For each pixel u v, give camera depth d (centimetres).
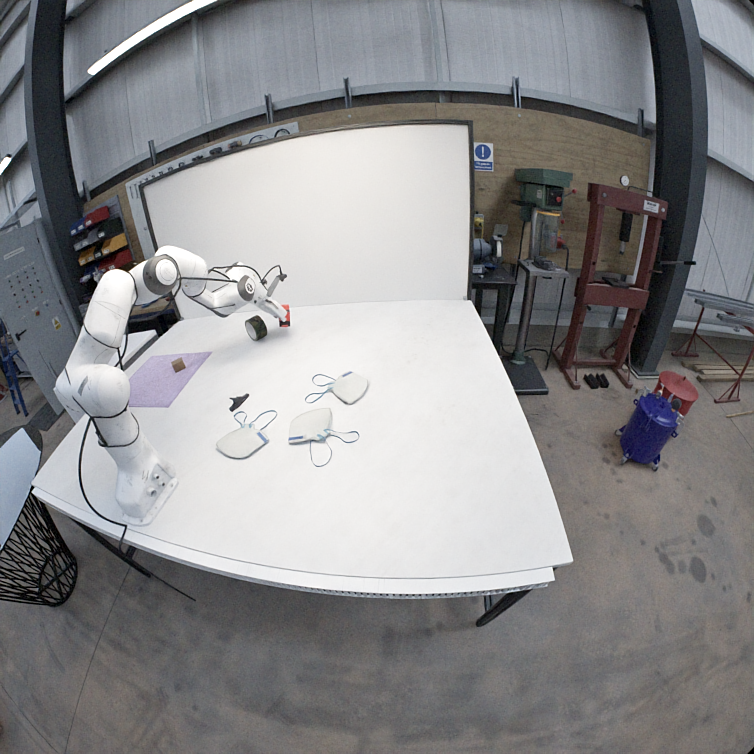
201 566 54.3
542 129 152.7
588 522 126.1
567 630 86.1
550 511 56.9
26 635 59.5
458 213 126.2
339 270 147.7
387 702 75.1
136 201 203.8
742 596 53.8
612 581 97.2
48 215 171.4
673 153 124.1
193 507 64.8
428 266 143.0
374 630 101.7
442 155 111.1
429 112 160.0
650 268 163.5
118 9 84.1
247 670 84.9
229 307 102.9
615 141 142.0
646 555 100.8
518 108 147.1
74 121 160.6
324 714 71.1
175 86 160.7
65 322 236.8
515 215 195.6
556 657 77.7
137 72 143.3
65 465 74.3
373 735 63.4
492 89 145.6
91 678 59.5
